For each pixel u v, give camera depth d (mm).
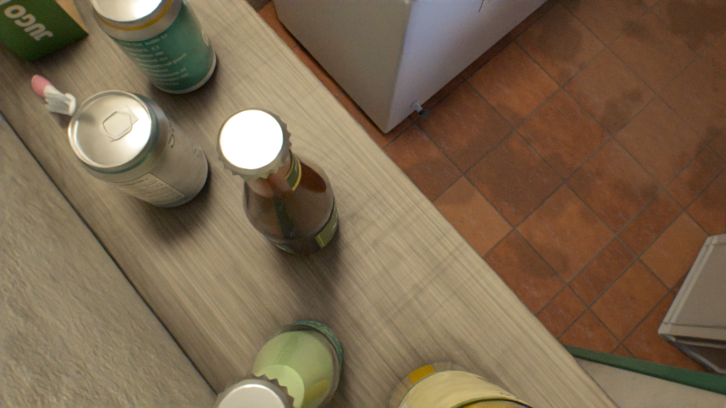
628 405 979
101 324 325
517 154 1698
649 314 1594
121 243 425
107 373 287
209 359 407
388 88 1311
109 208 431
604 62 1786
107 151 320
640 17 1835
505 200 1661
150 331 387
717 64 1801
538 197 1667
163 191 374
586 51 1794
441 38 1223
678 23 1833
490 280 429
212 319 414
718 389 806
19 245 307
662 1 1851
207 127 451
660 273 1624
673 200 1683
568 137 1718
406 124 1709
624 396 1016
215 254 426
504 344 417
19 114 447
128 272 420
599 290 1605
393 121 1568
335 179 444
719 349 1385
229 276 422
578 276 1613
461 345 416
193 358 407
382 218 437
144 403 298
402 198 442
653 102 1758
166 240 427
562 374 413
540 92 1752
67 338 277
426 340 416
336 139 452
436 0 992
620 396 1027
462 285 427
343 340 414
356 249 431
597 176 1691
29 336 248
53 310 286
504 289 427
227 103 456
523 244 1631
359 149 451
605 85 1766
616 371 1124
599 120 1736
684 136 1734
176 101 455
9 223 316
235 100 457
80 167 439
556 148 1707
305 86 462
